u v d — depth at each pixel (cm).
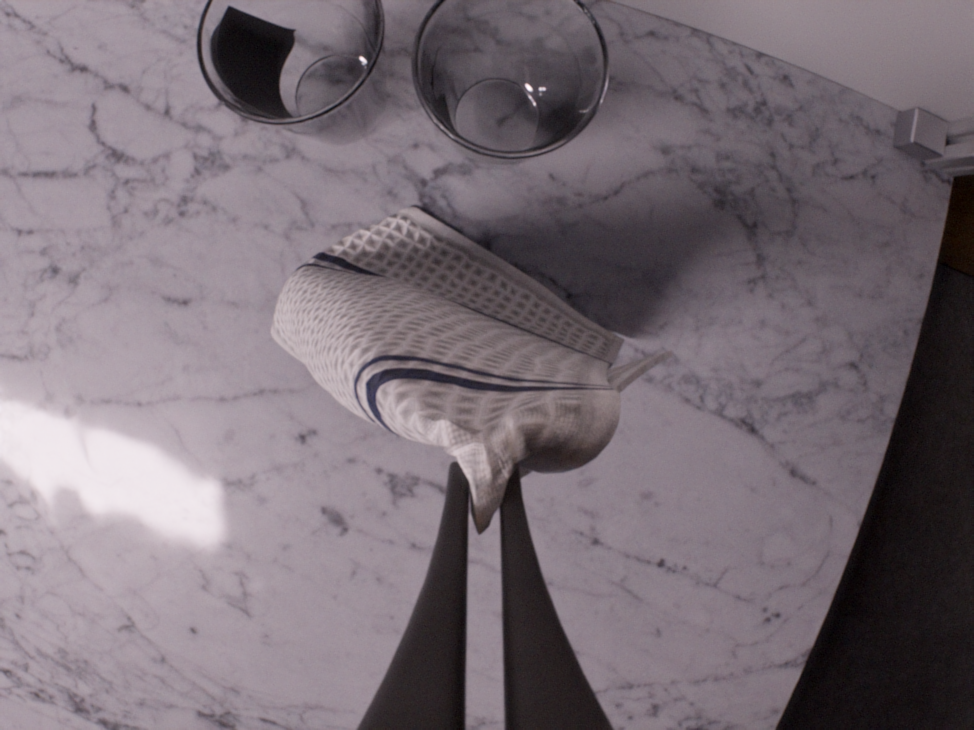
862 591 127.9
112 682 49.5
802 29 39.1
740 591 50.4
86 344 45.9
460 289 45.3
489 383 19.1
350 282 36.2
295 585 48.8
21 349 45.7
